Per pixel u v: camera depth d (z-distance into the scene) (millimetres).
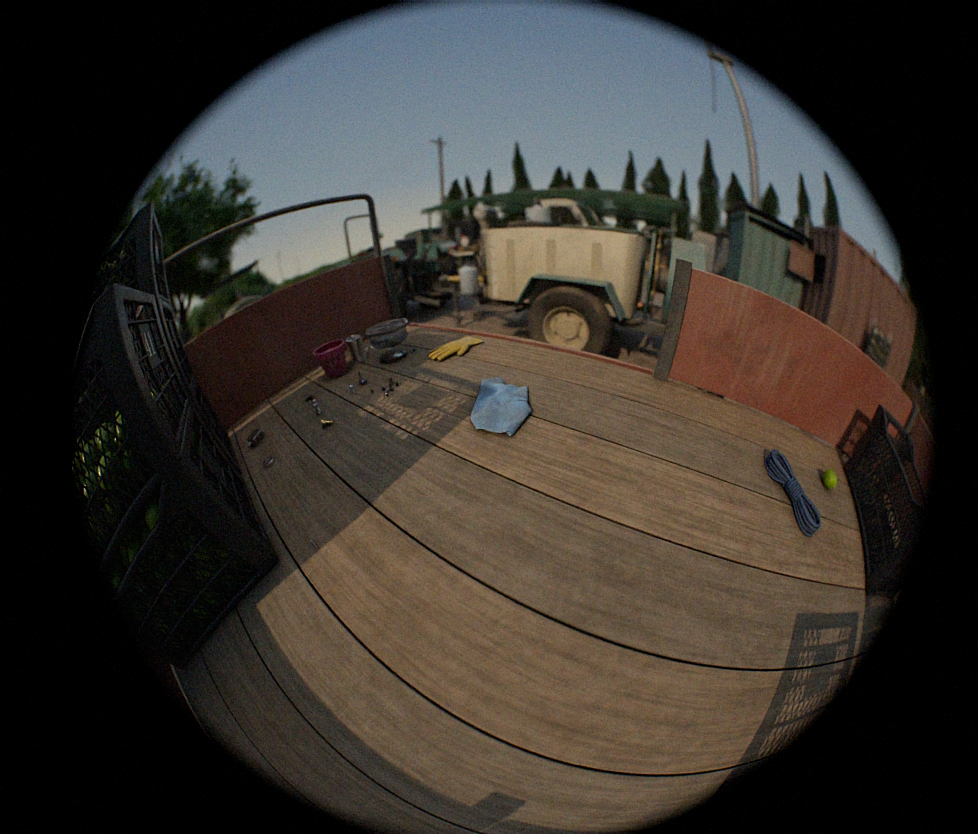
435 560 408
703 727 111
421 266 3481
